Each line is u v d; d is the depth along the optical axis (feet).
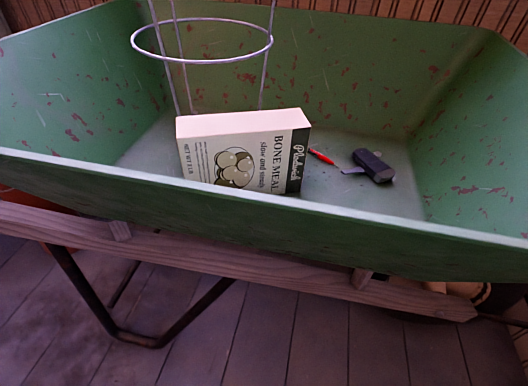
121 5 1.929
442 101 1.858
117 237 1.492
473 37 1.809
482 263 0.784
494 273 0.857
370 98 2.015
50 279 2.592
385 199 1.598
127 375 2.093
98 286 2.563
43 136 1.371
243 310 2.470
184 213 0.965
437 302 1.912
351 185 1.670
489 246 0.646
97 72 1.687
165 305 2.469
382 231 0.705
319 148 1.920
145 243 1.550
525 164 1.149
